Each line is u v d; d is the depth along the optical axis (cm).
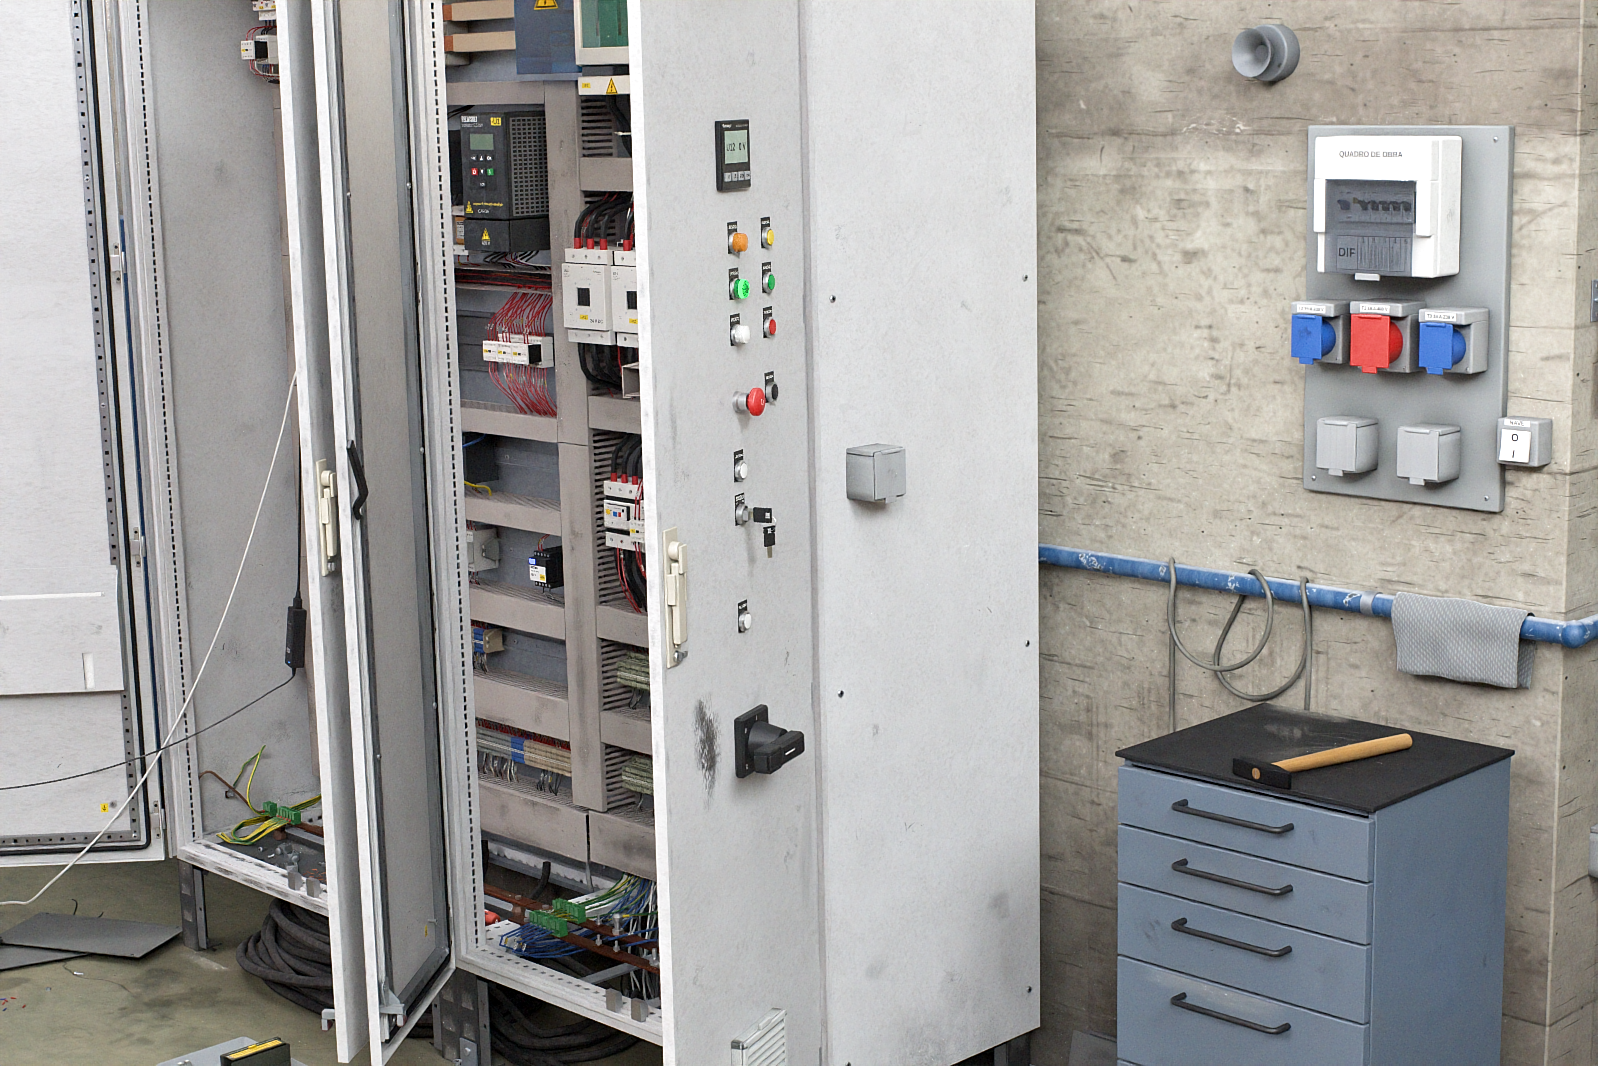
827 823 388.2
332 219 392.3
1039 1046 445.1
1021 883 423.8
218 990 514.6
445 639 453.7
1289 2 376.8
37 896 535.8
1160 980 362.9
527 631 508.2
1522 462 355.2
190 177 523.3
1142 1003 366.0
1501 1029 376.2
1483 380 360.4
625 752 485.9
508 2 473.1
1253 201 386.7
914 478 392.9
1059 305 417.3
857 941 395.8
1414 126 362.5
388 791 427.9
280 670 553.5
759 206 357.0
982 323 400.2
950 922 411.6
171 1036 489.8
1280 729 372.7
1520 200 354.2
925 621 398.6
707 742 350.9
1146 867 361.7
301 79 395.4
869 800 394.0
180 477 529.9
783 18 361.0
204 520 535.3
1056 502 424.0
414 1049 480.9
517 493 503.9
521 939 459.4
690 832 347.6
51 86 505.3
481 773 518.3
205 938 535.6
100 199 508.7
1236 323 392.3
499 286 491.1
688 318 338.4
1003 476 408.2
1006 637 413.5
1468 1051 359.8
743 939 365.7
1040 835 437.6
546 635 487.5
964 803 410.7
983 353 401.2
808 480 381.5
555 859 512.6
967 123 392.2
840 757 388.1
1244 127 385.9
